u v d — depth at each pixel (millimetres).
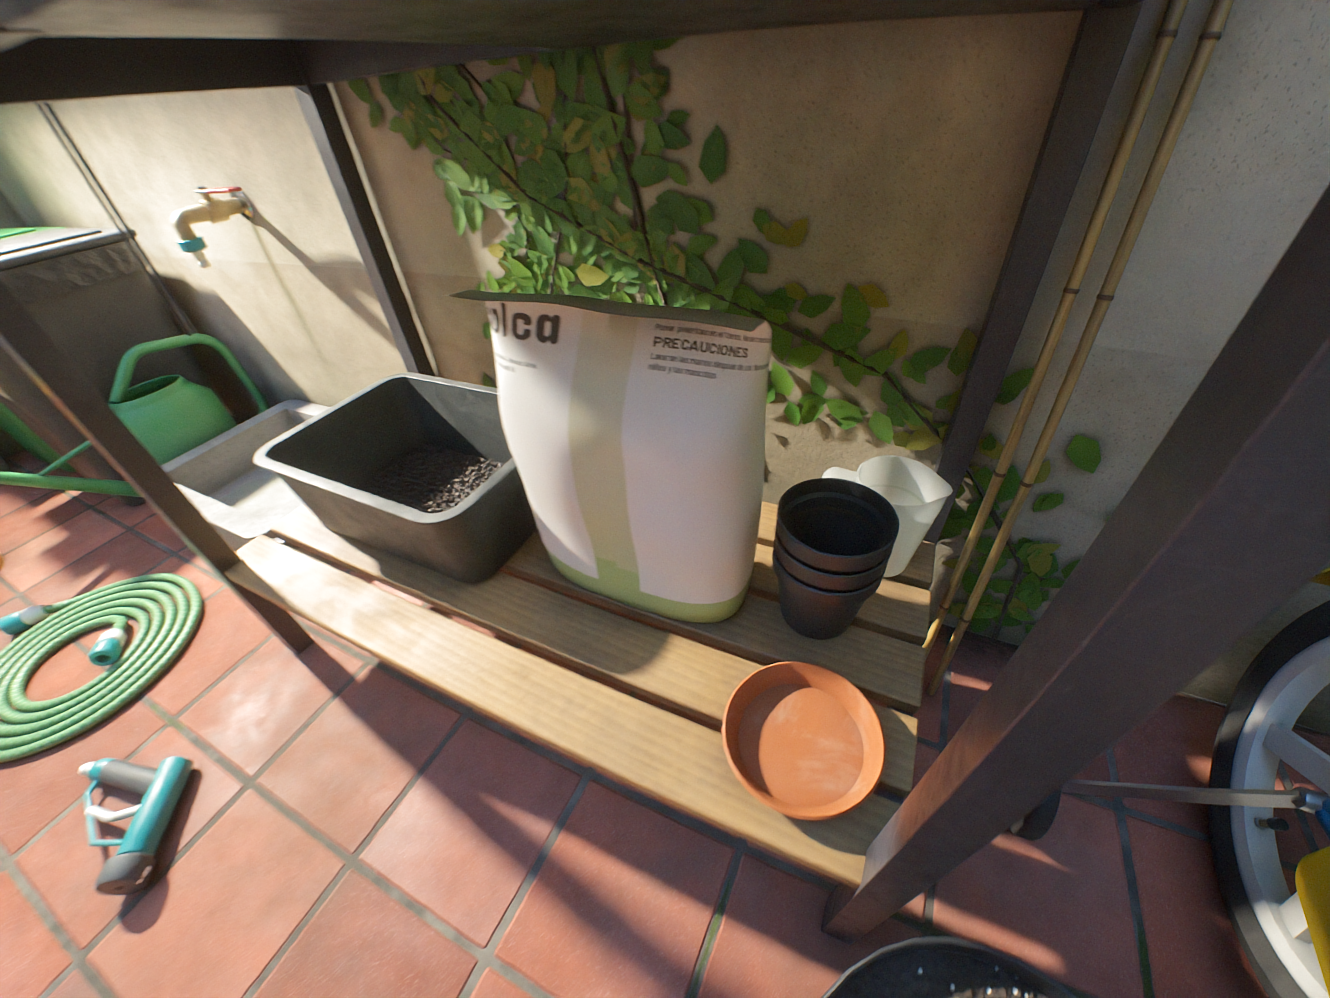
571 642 529
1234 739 503
